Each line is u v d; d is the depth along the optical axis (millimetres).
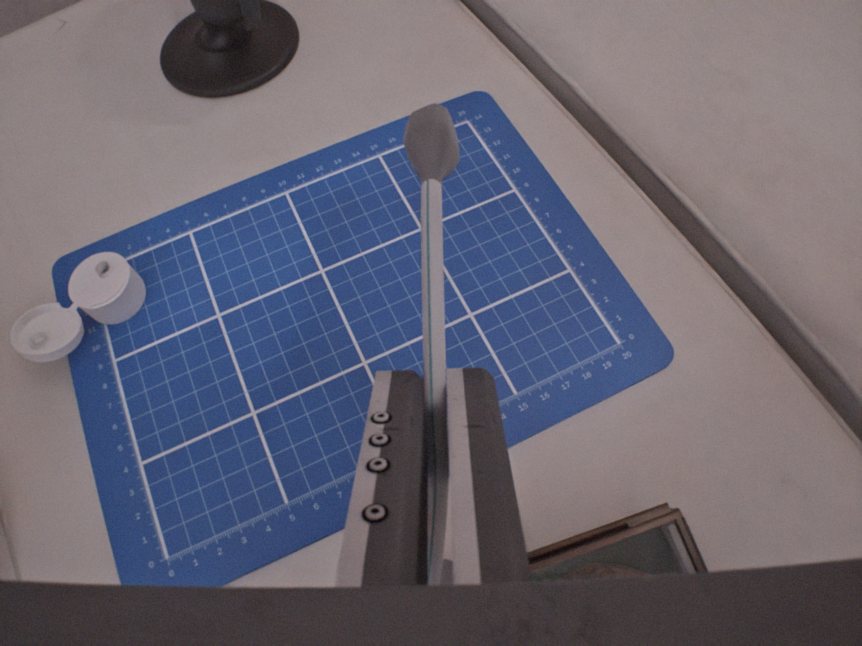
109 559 221
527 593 50
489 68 326
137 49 346
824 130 301
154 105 324
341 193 288
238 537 221
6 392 252
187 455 235
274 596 51
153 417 242
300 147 306
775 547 214
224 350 254
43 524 227
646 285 264
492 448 88
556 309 257
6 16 483
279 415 241
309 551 220
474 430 93
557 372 245
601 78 324
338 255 273
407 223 279
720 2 347
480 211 281
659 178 302
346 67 330
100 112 324
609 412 240
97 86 334
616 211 282
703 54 327
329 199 287
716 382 243
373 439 91
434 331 105
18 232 290
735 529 218
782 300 268
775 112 307
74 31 358
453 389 105
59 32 359
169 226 284
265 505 226
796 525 217
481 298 261
